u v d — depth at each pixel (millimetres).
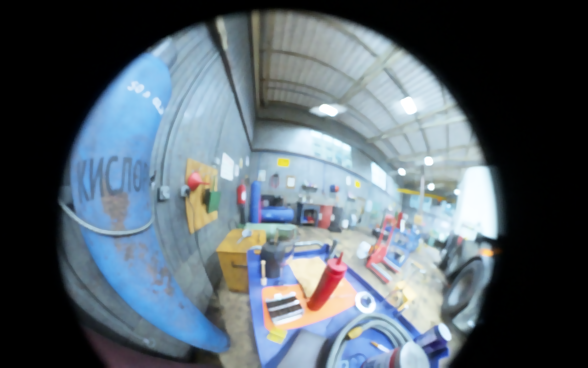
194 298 519
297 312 204
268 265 343
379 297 183
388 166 3253
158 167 205
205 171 697
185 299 216
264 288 314
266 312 223
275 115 2307
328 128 2603
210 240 981
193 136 368
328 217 3386
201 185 690
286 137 2772
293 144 2903
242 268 810
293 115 2343
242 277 846
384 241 2518
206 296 713
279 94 1459
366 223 4472
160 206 293
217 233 1176
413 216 3327
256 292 296
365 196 3890
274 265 342
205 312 598
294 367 60
